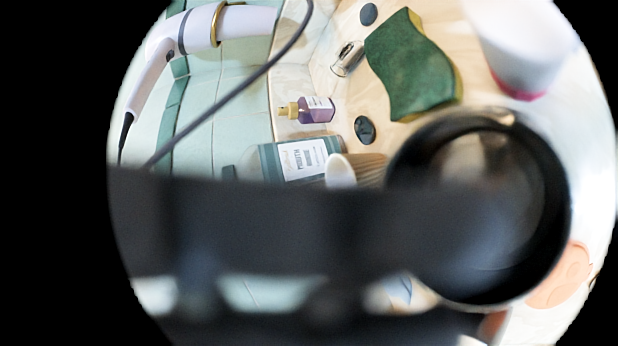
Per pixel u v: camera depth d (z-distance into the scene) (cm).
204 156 15.9
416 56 9.5
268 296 15.4
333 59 22.4
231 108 20.1
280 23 16.9
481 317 6.4
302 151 19.7
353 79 19.7
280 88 25.2
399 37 9.9
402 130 15.6
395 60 11.0
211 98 17.7
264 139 22.6
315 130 27.0
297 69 28.8
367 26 14.6
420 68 9.6
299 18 17.6
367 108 18.9
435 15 8.3
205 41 7.6
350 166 13.2
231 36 10.5
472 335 5.2
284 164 18.0
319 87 28.1
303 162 19.5
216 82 18.5
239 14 8.1
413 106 11.1
